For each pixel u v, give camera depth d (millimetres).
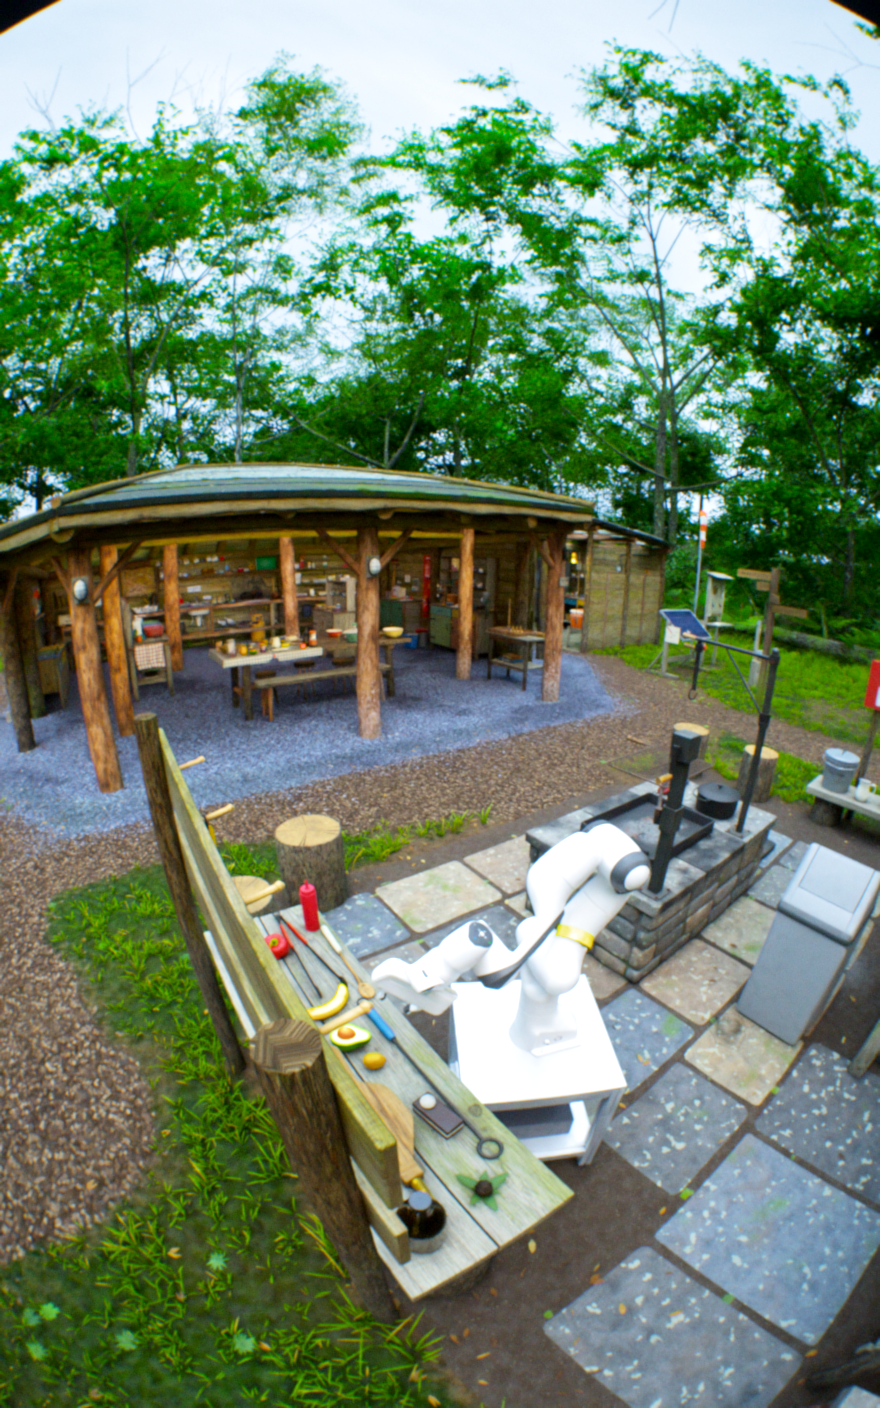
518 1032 1372
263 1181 1301
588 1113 1608
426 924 2711
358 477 6153
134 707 6382
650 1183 1293
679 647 11335
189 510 3522
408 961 2436
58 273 9777
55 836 3258
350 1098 423
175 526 3765
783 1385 459
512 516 5562
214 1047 1770
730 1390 509
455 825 3683
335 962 1580
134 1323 694
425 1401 620
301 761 4866
